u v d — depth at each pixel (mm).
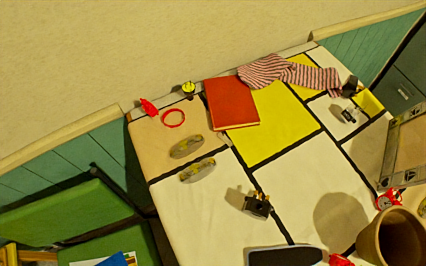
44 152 468
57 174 574
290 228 359
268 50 603
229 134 463
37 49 301
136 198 1012
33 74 329
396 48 1170
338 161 420
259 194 383
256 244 349
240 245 350
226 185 407
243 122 456
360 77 1208
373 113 477
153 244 742
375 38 867
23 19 252
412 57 1086
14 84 319
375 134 448
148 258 712
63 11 280
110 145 596
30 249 928
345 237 341
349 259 320
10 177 474
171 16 386
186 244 354
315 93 515
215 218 376
